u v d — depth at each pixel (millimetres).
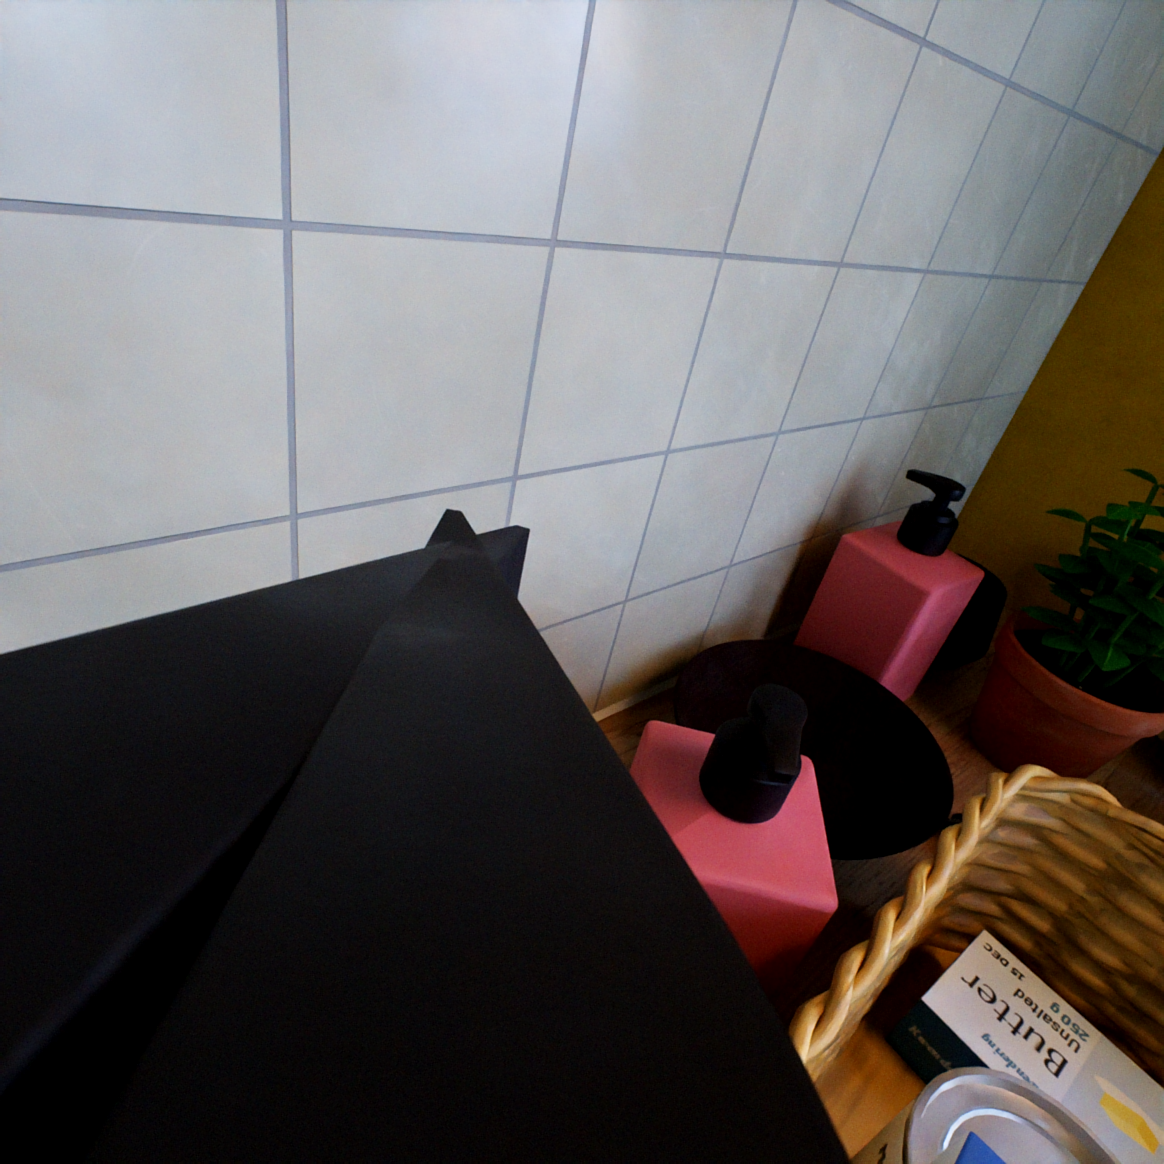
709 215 316
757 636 604
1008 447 722
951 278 482
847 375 465
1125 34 452
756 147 311
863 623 525
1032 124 441
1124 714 465
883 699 508
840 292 410
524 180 252
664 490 407
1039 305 602
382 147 217
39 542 217
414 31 206
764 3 275
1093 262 625
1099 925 350
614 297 307
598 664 465
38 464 206
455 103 224
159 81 177
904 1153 215
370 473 278
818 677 530
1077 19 411
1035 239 530
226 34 181
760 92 297
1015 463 720
